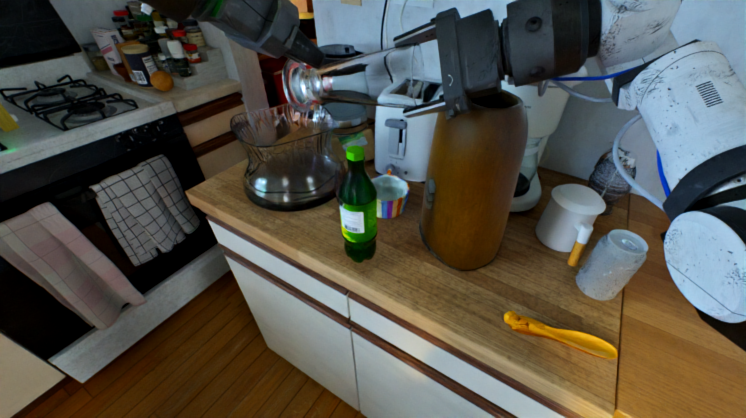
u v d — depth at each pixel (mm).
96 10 1378
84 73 1350
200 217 1422
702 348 497
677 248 241
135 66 1197
